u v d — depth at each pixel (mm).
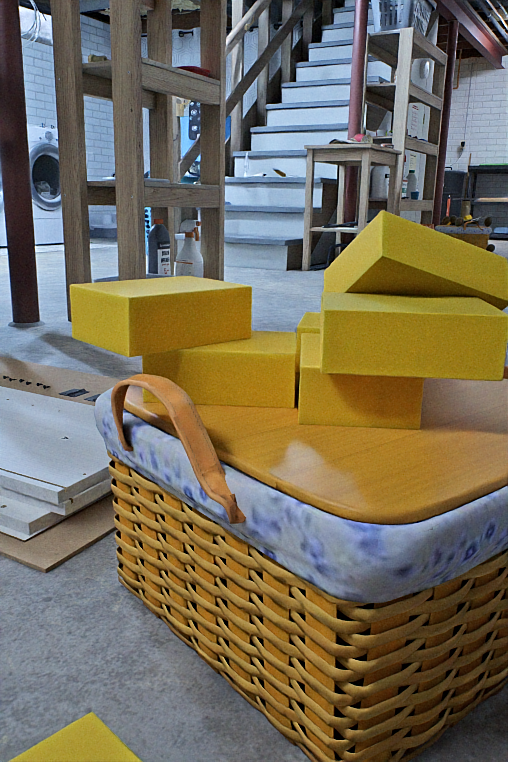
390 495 452
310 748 502
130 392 679
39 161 6009
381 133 4681
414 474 488
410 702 495
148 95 2452
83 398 1418
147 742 533
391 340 538
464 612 501
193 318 632
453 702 535
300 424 592
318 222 4466
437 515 445
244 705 574
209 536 569
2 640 651
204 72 2299
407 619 466
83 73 2160
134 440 594
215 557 569
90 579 758
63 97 2106
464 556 451
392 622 459
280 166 4816
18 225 2123
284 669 511
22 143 2072
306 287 3378
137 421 605
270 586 501
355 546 414
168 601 646
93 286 643
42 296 2884
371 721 482
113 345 610
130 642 652
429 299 604
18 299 2186
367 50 4445
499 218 8676
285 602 491
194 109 5158
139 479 643
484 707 578
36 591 733
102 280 2263
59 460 936
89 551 818
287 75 5544
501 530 477
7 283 3285
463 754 528
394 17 4391
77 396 1431
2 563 787
